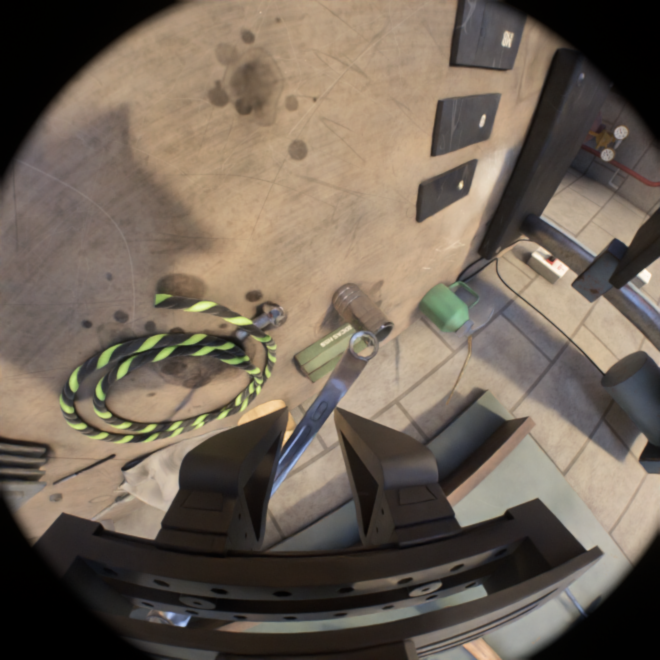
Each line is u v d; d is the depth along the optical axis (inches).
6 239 2.29
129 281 4.68
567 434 15.96
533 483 14.40
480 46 4.10
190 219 4.66
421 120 5.79
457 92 5.41
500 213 13.54
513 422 15.38
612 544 10.36
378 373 21.64
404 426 19.14
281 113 3.97
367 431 3.59
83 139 2.30
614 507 12.08
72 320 4.21
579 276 13.20
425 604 11.86
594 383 17.21
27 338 3.56
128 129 2.66
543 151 8.77
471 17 3.31
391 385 20.94
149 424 9.08
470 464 14.84
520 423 14.16
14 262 2.60
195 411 10.85
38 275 3.09
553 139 8.25
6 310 2.90
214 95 3.06
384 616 11.84
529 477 14.68
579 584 9.77
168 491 11.09
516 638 9.08
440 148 6.83
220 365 9.40
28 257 2.76
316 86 3.83
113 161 2.87
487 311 22.66
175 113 2.94
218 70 2.75
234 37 2.43
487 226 15.05
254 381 11.34
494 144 8.35
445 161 7.77
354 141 5.41
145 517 17.75
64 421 5.76
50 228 2.80
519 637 9.06
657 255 6.47
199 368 8.69
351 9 2.72
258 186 5.06
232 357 8.70
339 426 4.82
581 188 30.55
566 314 20.89
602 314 20.00
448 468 16.35
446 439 17.39
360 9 2.76
